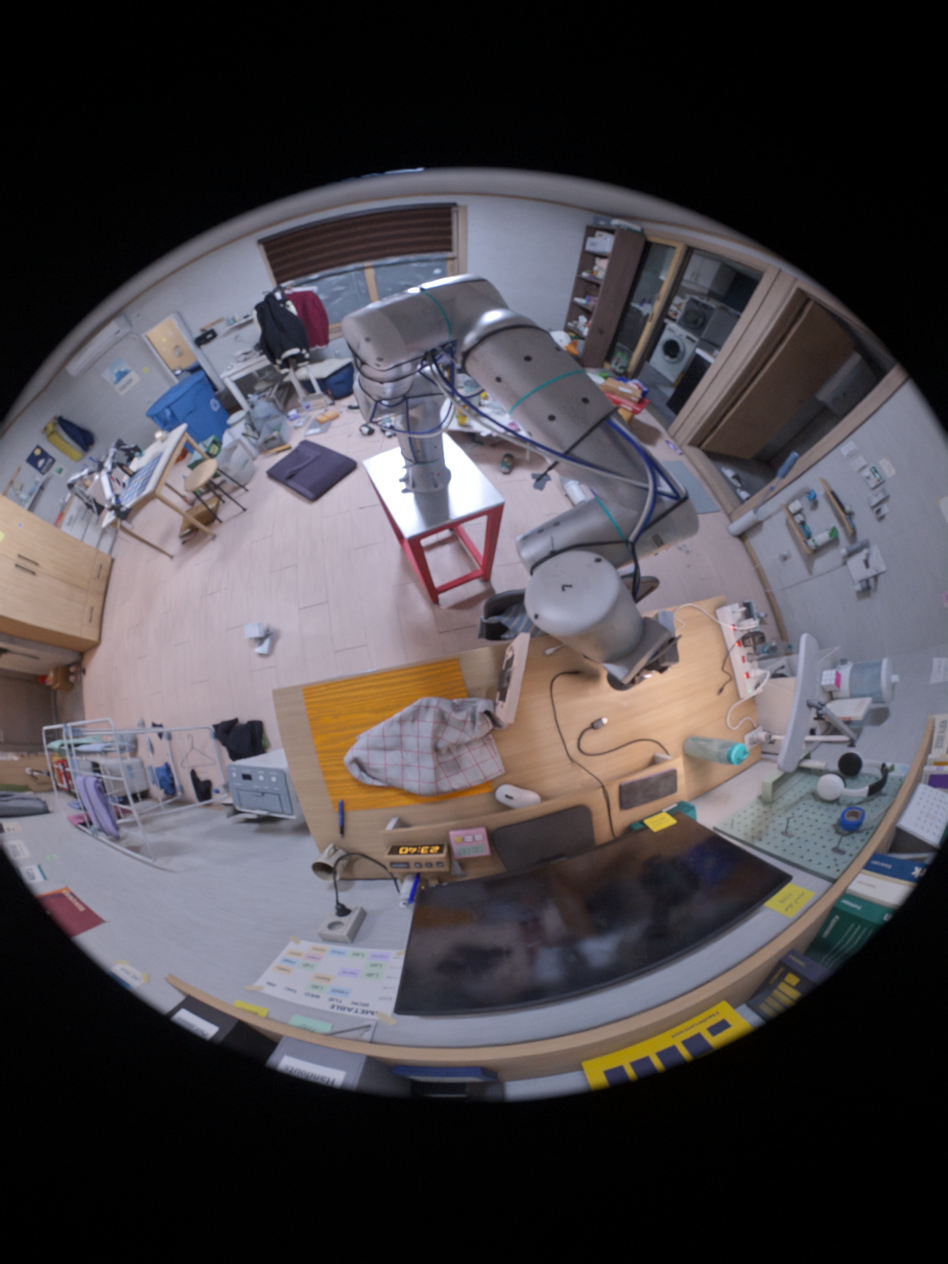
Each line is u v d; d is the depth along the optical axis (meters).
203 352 1.102
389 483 0.872
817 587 1.112
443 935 0.273
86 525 1.226
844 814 0.190
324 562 1.579
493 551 1.204
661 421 1.951
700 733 0.687
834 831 0.193
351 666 1.452
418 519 0.838
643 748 0.682
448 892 0.389
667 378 2.215
